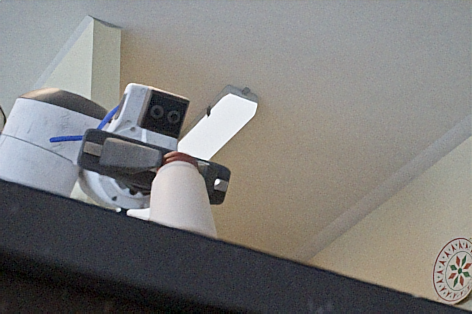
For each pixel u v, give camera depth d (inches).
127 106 45.41
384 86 147.71
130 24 135.55
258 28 137.21
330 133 155.78
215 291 16.16
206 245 16.54
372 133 156.23
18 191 15.19
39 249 14.87
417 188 163.55
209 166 39.03
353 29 138.16
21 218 14.98
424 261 157.30
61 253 15.03
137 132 45.56
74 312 15.12
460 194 154.80
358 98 149.57
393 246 164.46
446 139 157.81
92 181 46.31
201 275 16.17
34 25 134.92
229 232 176.19
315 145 157.97
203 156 152.75
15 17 133.62
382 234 167.65
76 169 47.47
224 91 145.50
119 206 45.74
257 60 142.17
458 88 148.79
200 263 16.28
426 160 161.51
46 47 138.29
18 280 14.90
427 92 149.19
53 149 46.45
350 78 146.01
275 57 141.85
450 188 157.04
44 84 143.35
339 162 161.70
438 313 18.55
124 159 40.38
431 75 146.27
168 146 45.96
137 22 135.32
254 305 16.42
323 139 156.87
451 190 156.73
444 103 151.34
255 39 138.85
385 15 136.33
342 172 163.85
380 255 166.56
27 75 142.52
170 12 134.14
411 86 147.98
